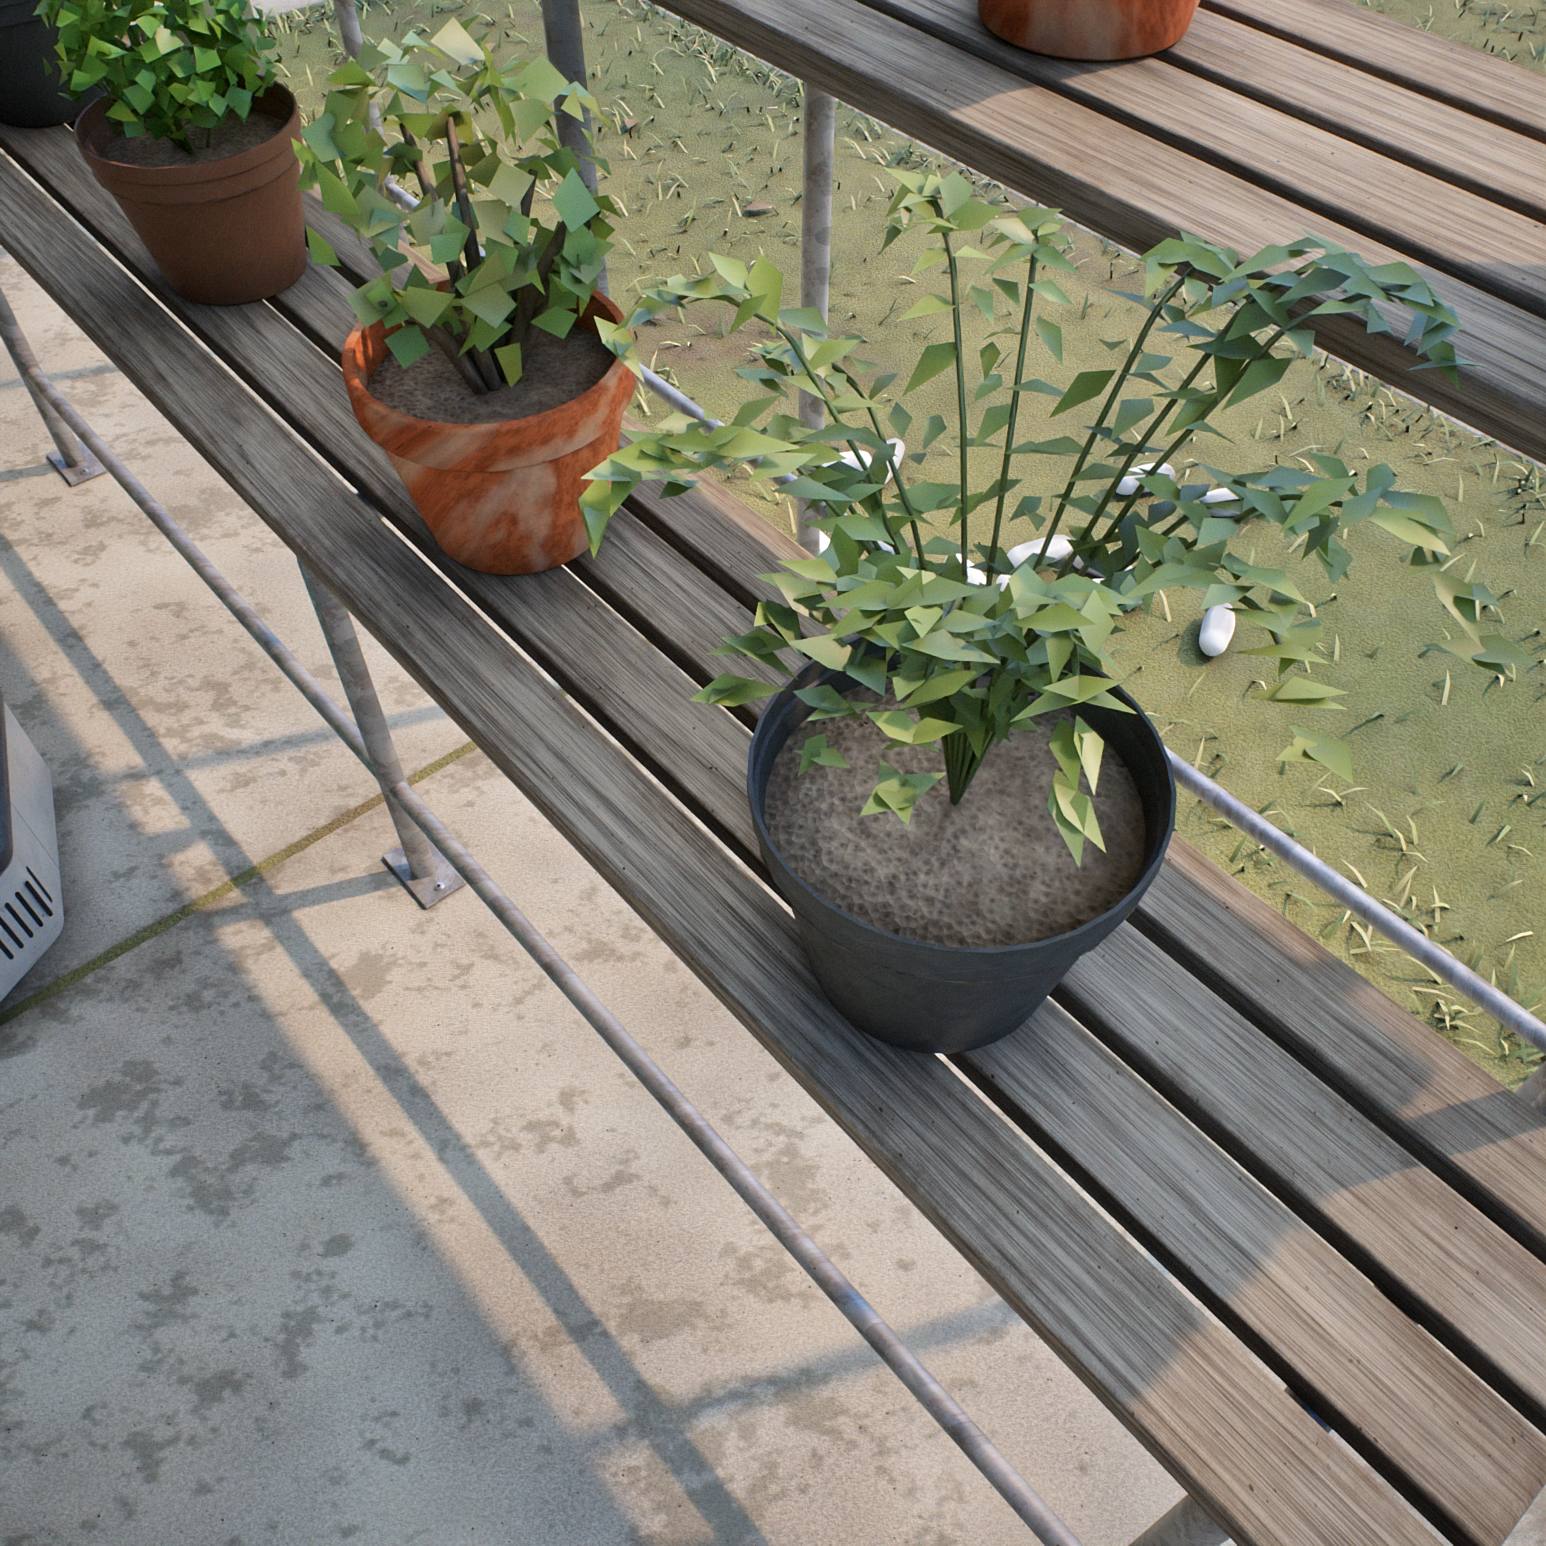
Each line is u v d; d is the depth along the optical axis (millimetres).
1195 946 717
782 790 626
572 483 836
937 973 560
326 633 1031
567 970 1062
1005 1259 610
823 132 1052
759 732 613
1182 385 483
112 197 1205
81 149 997
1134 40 660
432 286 721
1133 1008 693
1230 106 642
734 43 722
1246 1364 583
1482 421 510
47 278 1120
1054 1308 597
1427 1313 602
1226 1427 567
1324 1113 657
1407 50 683
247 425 996
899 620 409
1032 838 606
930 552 538
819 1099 670
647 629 874
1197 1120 667
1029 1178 635
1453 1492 552
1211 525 419
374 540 916
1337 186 594
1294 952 715
